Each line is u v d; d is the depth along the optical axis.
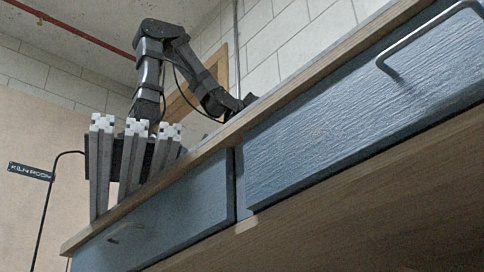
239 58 2.173
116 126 2.773
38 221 2.204
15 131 2.333
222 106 1.124
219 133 0.754
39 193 2.270
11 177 2.213
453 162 0.502
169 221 0.814
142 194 0.916
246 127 0.710
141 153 0.827
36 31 2.717
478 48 0.440
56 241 2.218
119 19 2.658
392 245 0.740
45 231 2.204
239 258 0.772
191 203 0.774
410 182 0.541
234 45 2.210
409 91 0.488
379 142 0.501
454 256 0.806
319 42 1.721
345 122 0.548
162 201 0.862
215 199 0.719
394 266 0.846
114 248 0.965
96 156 0.830
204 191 0.753
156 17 2.656
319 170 0.556
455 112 0.477
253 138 0.691
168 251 0.793
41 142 2.401
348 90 0.562
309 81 0.618
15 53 2.706
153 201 0.893
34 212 2.211
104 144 0.796
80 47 2.844
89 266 1.043
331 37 1.674
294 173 0.590
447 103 0.447
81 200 2.402
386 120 0.500
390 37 0.537
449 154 0.486
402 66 0.507
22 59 2.719
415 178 0.532
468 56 0.446
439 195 0.576
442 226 0.673
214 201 0.719
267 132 0.667
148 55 1.073
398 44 0.476
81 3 2.550
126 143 0.796
